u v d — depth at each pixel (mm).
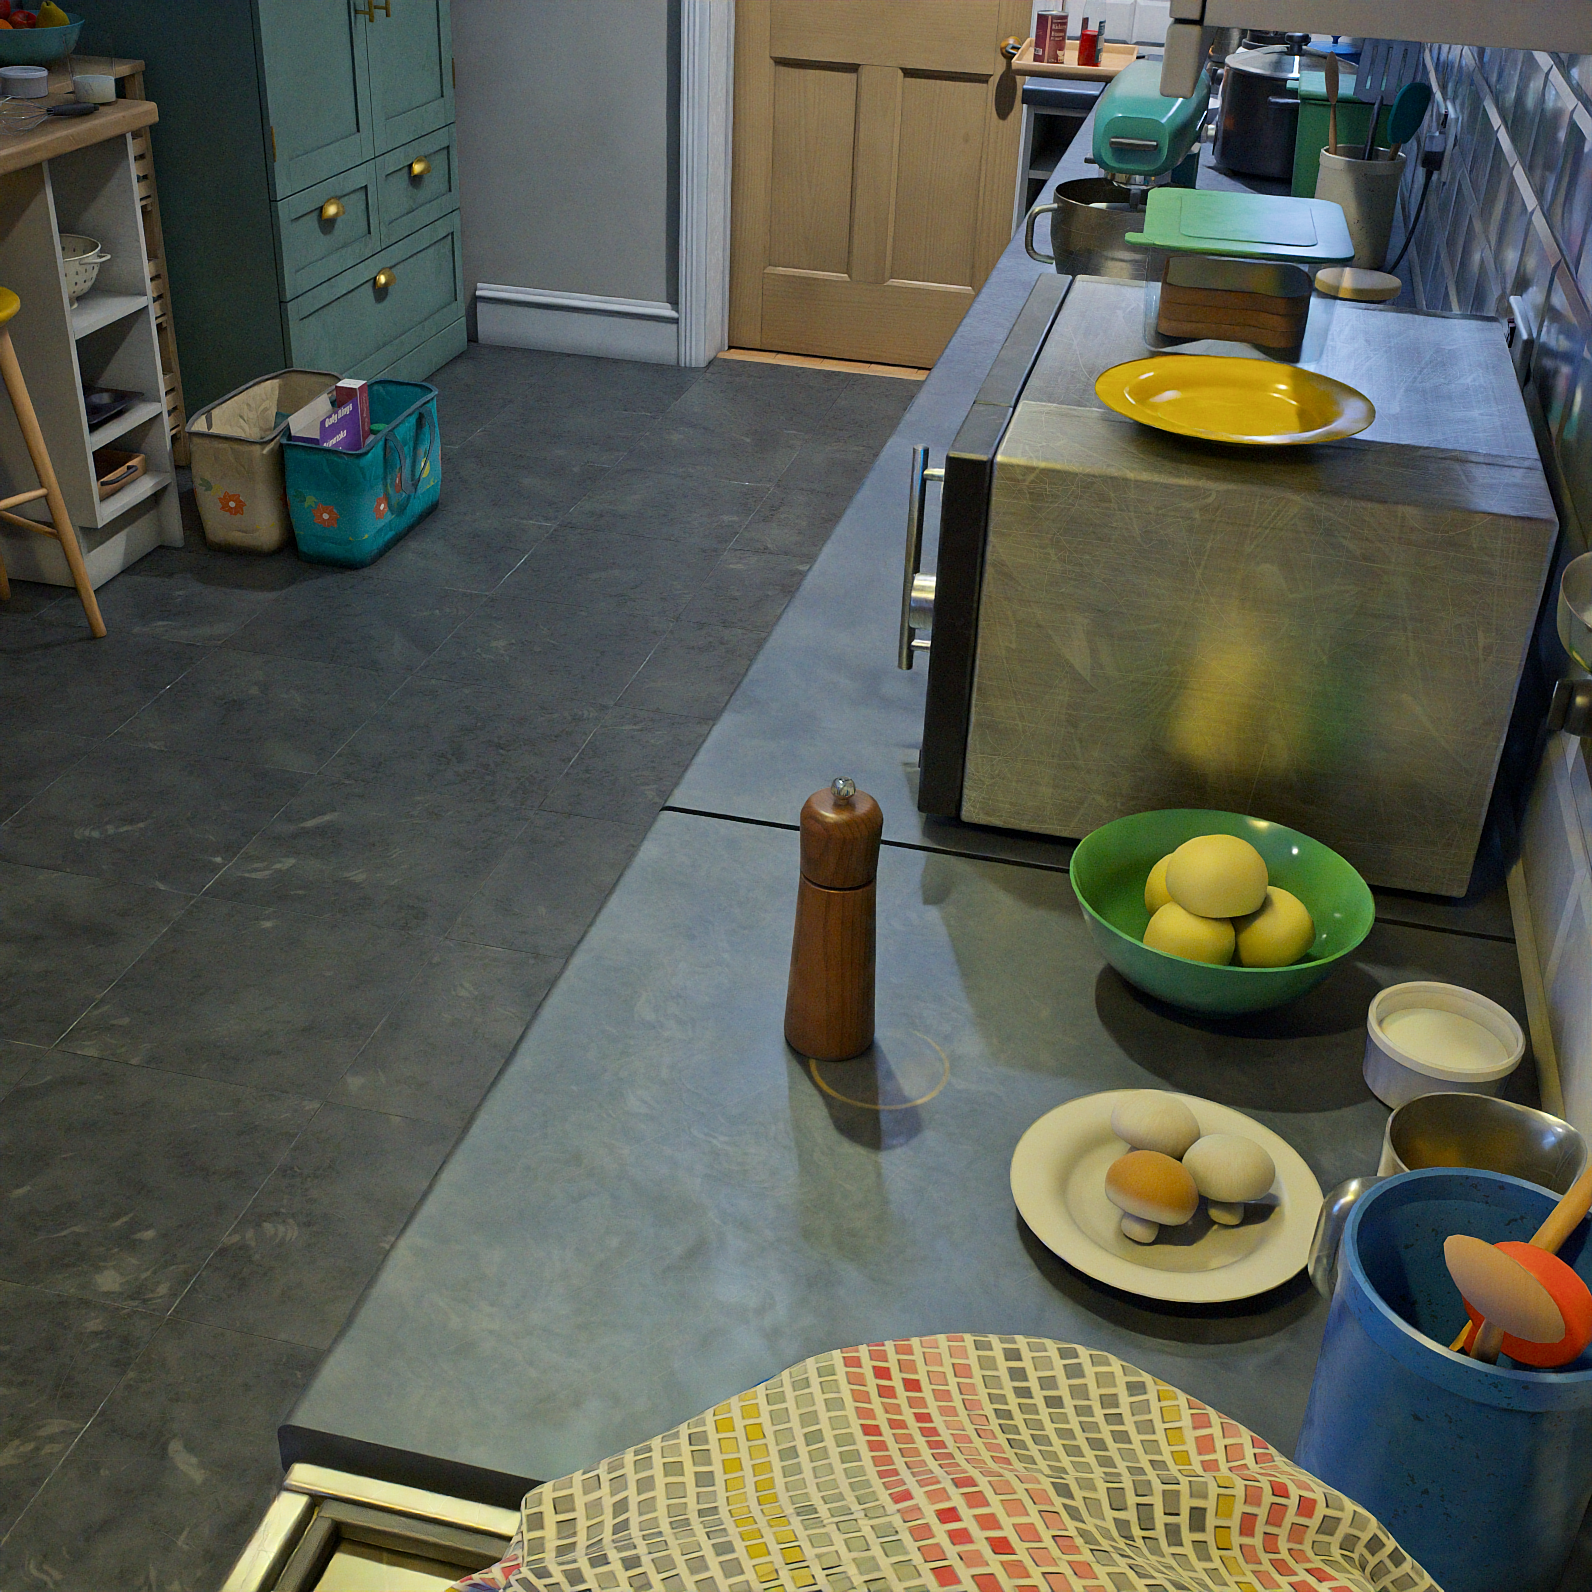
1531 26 1031
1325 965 1132
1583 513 1303
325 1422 893
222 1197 2339
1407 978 1249
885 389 5223
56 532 3588
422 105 4864
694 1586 584
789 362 5387
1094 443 1265
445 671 3615
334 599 3878
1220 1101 1130
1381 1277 856
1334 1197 904
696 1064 1139
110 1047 2585
